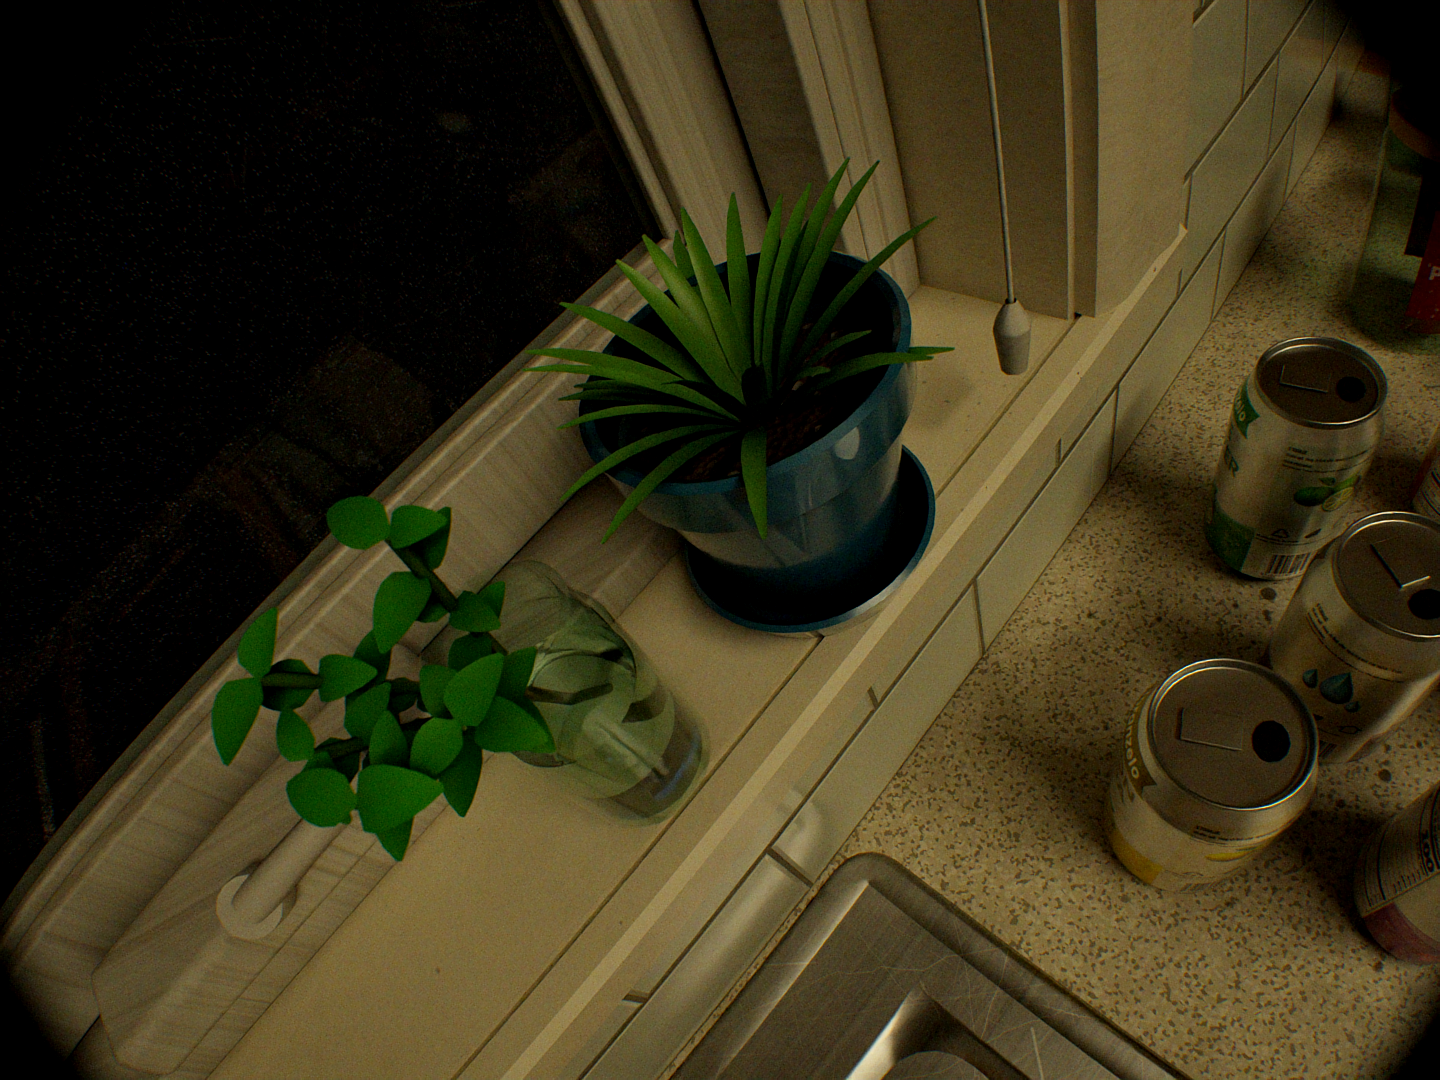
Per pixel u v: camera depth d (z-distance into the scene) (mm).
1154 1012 285
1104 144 249
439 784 114
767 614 276
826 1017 327
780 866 322
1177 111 269
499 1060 222
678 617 297
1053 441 308
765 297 228
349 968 257
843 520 218
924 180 310
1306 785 218
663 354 230
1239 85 338
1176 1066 271
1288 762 221
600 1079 288
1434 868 208
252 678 128
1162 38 238
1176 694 246
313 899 244
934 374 325
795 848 325
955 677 382
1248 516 336
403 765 129
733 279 238
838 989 332
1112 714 361
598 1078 286
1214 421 433
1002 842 346
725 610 264
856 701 275
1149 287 319
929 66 264
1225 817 222
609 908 239
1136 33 223
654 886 239
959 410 308
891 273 337
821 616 268
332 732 257
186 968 221
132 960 230
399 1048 234
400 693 157
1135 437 442
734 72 270
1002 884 336
